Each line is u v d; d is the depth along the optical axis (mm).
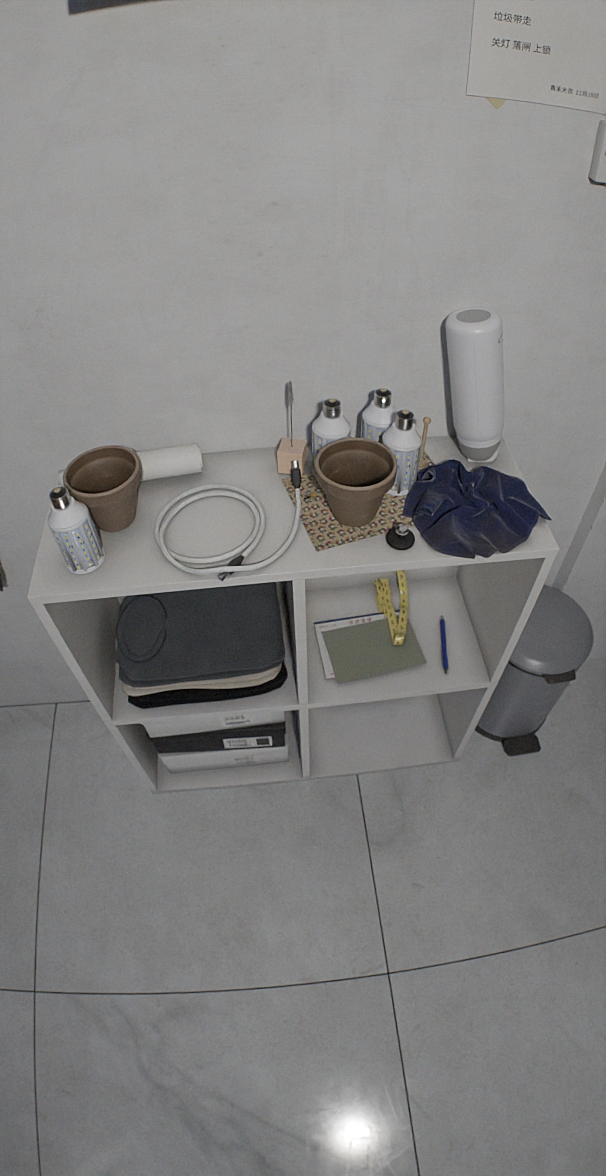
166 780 1435
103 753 1496
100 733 1532
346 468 877
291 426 904
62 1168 863
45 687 1518
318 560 840
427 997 1127
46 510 1046
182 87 553
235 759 1420
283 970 1172
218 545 860
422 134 625
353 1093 1001
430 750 1481
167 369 861
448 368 913
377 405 877
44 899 1253
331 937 1217
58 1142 901
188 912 1250
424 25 514
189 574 826
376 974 1164
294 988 1147
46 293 735
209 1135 940
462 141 634
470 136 628
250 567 817
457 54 543
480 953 1182
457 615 1261
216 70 543
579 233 738
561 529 1249
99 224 673
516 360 909
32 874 1289
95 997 1118
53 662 1430
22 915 1224
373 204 697
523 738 1466
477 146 639
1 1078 979
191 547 858
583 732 1516
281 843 1355
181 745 1336
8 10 436
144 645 1082
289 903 1266
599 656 1648
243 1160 907
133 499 851
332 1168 897
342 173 661
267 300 794
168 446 974
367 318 832
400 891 1279
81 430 924
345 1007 1119
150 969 1166
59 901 1252
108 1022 1085
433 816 1390
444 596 1293
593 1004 1086
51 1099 963
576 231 736
